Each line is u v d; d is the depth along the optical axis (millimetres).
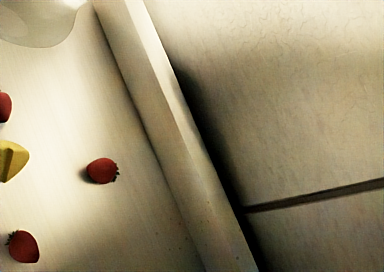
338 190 263
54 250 316
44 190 323
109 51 385
